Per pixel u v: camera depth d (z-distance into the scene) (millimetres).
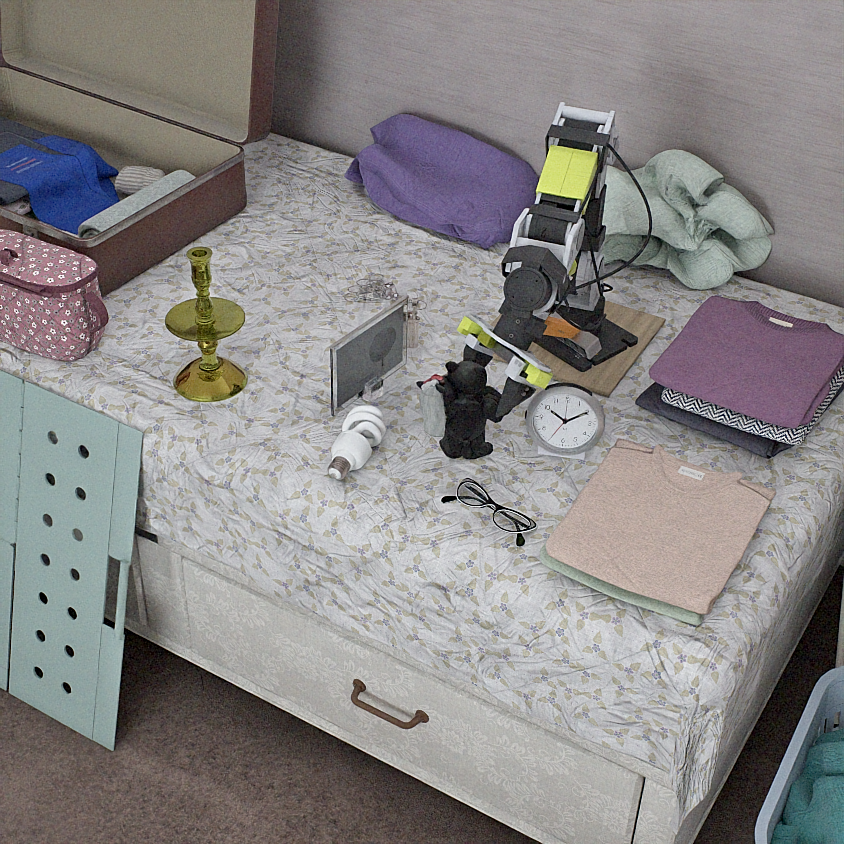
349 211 2444
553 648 1701
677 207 2216
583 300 2071
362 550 1804
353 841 2046
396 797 2111
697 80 2213
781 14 2083
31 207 2373
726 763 2049
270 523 1879
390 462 1884
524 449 1913
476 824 2075
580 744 1826
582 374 2045
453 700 1919
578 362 2054
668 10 2176
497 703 1876
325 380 2035
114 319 2149
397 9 2449
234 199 2395
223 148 2403
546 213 1787
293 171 2567
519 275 1730
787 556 1768
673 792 1779
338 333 2135
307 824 2068
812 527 1827
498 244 2367
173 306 2184
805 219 2240
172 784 2120
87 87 2553
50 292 1970
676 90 2242
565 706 1752
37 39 2644
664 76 2240
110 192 2460
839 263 2249
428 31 2438
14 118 2687
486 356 1877
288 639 2060
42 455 2055
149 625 2268
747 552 1757
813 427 1969
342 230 2390
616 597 1672
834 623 2431
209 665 2231
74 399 2003
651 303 2227
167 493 1979
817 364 1965
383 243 2359
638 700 1672
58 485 2056
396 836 2054
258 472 1874
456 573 1741
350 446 1836
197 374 1993
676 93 2245
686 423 1940
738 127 2218
